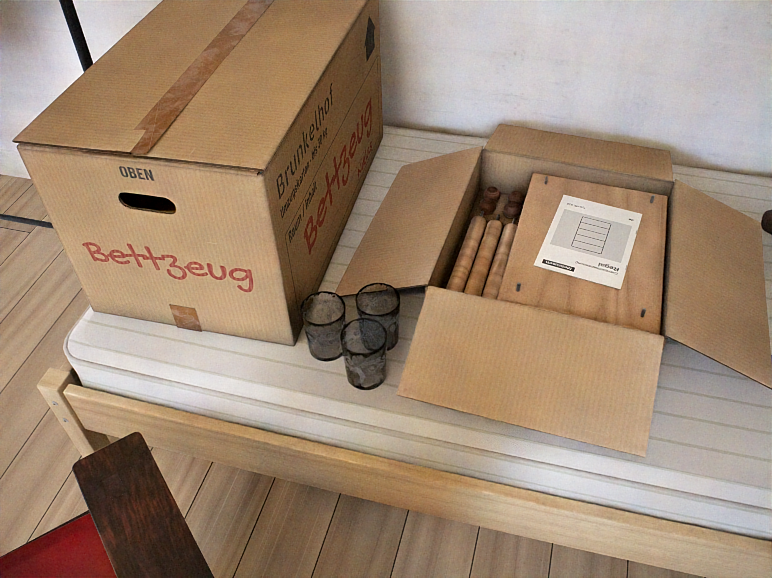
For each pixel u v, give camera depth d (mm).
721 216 1272
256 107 1023
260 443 1154
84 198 1033
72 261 1152
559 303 1115
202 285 1115
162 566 642
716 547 1010
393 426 1072
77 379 1287
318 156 1149
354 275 1235
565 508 1049
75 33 1356
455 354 1067
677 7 1349
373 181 1497
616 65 1467
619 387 1013
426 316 1099
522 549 1330
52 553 815
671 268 1130
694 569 1073
